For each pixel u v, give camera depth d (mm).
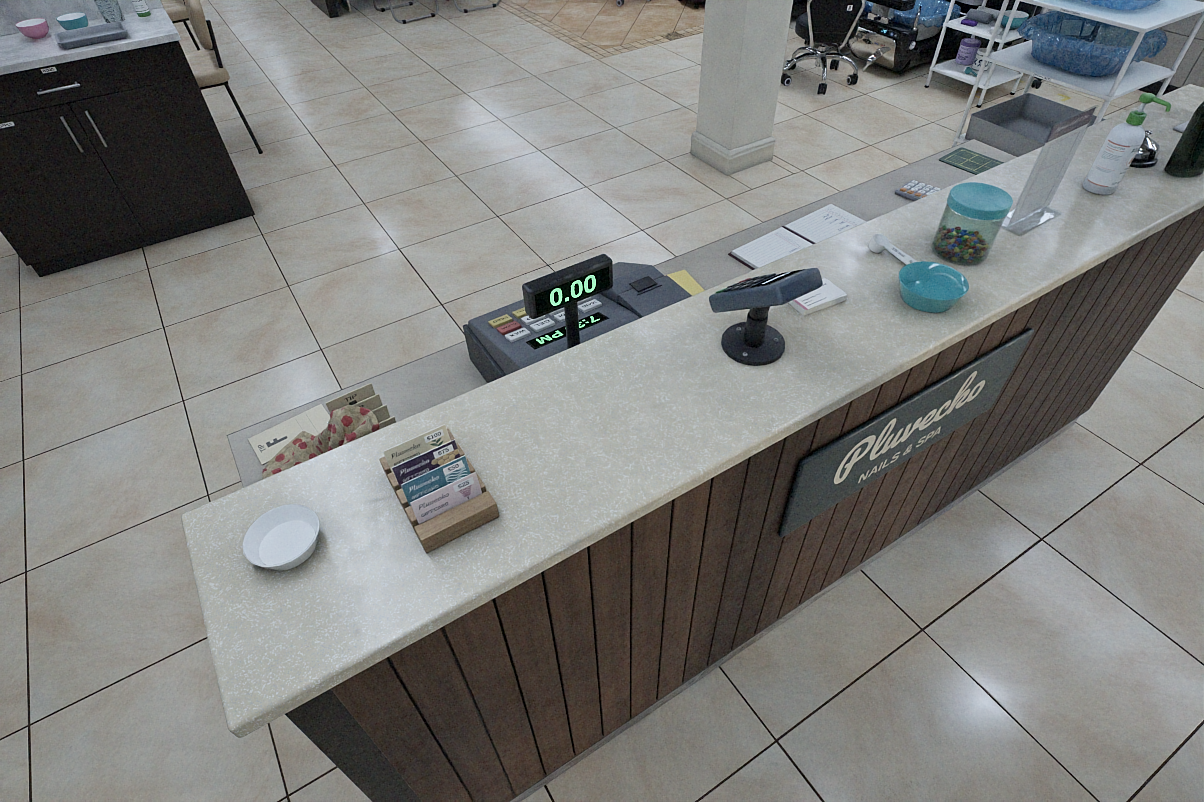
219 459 2365
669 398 992
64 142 2885
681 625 1379
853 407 1177
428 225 3420
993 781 1590
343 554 822
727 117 3517
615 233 3313
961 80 4218
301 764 1662
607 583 1076
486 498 838
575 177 3727
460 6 6012
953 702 1718
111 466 2358
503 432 955
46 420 2527
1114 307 1668
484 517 837
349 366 2687
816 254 1240
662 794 1592
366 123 4315
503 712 1164
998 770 1606
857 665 1791
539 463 913
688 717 1712
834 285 1151
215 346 2800
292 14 5998
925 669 1778
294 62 5139
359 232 3393
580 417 971
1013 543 2034
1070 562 1986
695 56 4969
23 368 2740
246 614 771
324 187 3735
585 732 1463
